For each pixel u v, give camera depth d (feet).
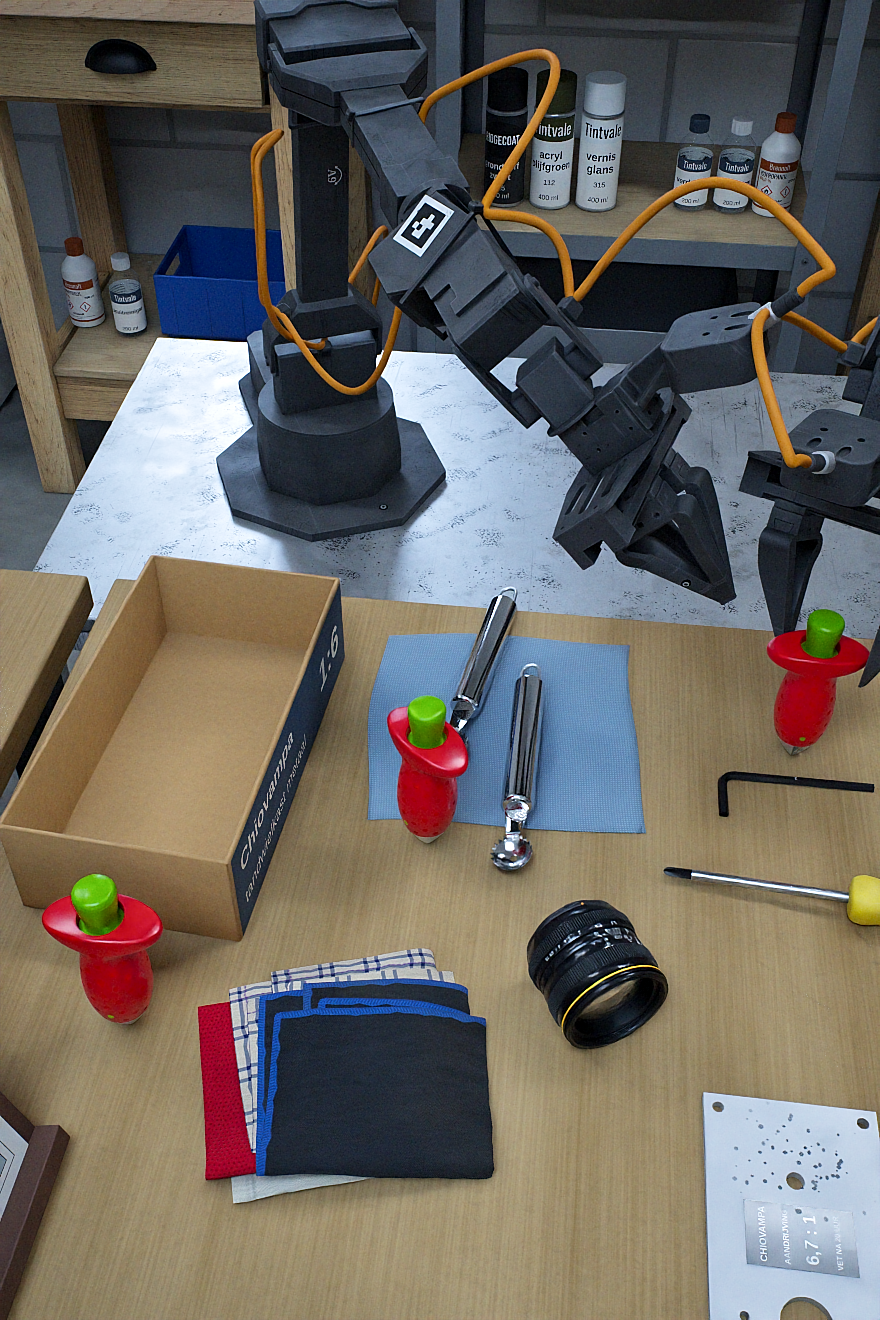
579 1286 1.951
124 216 8.427
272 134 3.196
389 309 8.630
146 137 8.059
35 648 2.988
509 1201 2.046
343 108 2.784
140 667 2.875
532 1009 2.296
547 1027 2.269
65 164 8.243
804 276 6.758
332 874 2.513
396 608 3.086
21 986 2.333
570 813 2.619
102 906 2.011
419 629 3.032
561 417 2.395
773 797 2.653
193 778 2.678
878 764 2.718
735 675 2.915
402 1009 2.232
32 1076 2.205
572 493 2.454
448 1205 2.041
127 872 2.319
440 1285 1.953
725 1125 2.119
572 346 2.418
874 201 7.758
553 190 6.909
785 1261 1.960
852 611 3.617
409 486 4.007
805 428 2.205
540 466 4.135
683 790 2.667
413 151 2.647
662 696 2.867
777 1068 2.211
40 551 7.503
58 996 2.318
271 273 7.926
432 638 3.004
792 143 6.672
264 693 2.859
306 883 2.498
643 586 3.699
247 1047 2.212
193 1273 1.967
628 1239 2.002
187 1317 1.921
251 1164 2.047
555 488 4.047
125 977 2.116
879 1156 2.081
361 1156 2.036
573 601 3.653
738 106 7.493
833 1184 2.047
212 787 2.660
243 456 4.128
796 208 6.985
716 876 2.466
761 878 2.503
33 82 6.243
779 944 2.393
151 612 2.897
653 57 7.376
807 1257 1.964
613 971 2.127
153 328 7.686
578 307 2.424
